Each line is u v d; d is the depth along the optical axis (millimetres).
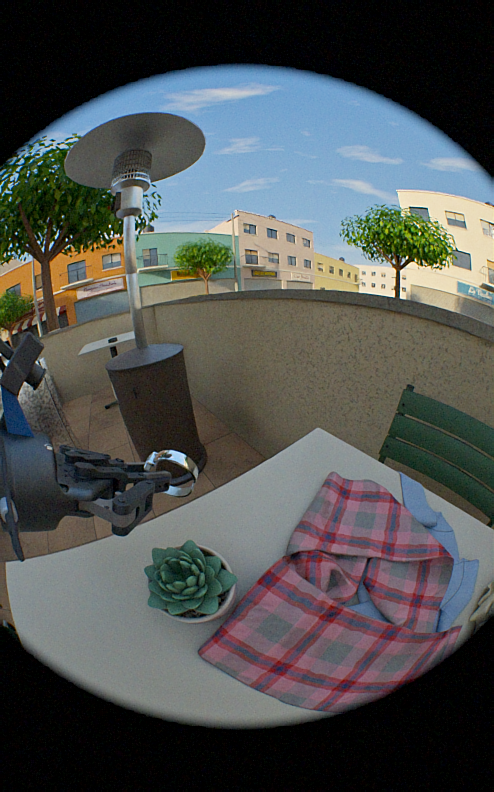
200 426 1727
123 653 59
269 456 1312
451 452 303
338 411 765
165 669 54
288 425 1057
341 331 645
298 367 876
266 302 896
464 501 335
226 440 1550
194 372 1974
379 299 476
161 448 1046
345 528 208
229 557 199
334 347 692
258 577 174
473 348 282
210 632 110
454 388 363
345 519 223
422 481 495
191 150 536
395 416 419
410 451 396
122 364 846
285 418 1060
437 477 332
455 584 62
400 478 266
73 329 2060
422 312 379
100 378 2538
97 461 149
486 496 189
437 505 194
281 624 108
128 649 67
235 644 92
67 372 2193
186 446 1143
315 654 72
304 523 222
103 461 155
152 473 181
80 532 770
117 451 1442
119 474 139
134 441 1056
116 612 110
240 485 304
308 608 117
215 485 1170
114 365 855
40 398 933
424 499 212
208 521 248
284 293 773
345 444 365
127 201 562
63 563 145
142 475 162
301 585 142
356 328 592
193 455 1215
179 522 245
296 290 719
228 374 1418
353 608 111
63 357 2091
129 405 912
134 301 851
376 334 540
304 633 96
